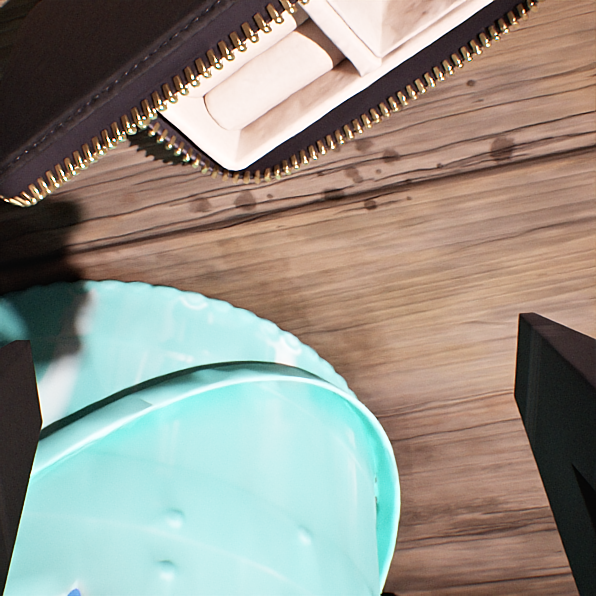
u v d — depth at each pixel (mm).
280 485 353
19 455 124
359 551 373
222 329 383
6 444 120
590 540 113
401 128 338
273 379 369
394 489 430
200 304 387
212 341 378
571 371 114
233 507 336
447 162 345
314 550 347
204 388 353
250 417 364
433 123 336
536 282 376
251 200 361
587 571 115
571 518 118
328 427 389
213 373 361
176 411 352
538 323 126
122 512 321
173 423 348
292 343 398
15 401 123
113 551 312
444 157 344
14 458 123
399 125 338
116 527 317
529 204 354
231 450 350
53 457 327
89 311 378
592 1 306
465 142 340
